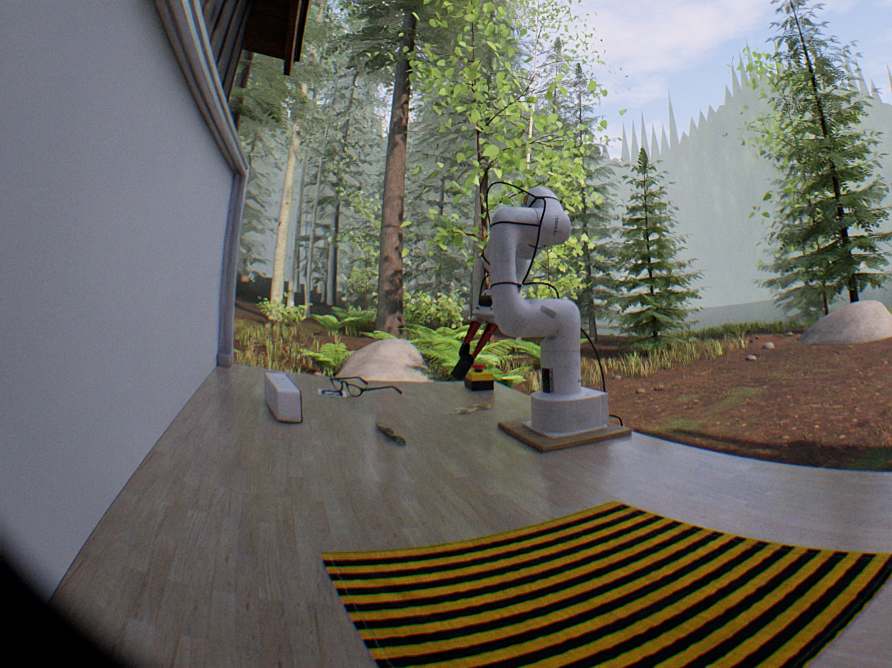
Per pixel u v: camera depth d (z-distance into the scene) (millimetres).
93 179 276
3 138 138
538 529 362
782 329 6273
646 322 6361
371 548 269
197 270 709
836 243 6563
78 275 227
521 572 265
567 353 819
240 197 1113
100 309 261
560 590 235
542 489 484
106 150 306
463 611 189
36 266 161
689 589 222
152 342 399
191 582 102
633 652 140
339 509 338
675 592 220
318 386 916
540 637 162
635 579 250
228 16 1446
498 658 130
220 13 1299
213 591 106
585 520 386
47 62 191
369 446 582
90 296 244
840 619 125
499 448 658
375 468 493
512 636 161
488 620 180
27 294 140
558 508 422
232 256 1028
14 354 101
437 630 156
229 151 945
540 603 212
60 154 215
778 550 259
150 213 441
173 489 231
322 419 670
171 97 508
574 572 267
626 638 159
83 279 236
